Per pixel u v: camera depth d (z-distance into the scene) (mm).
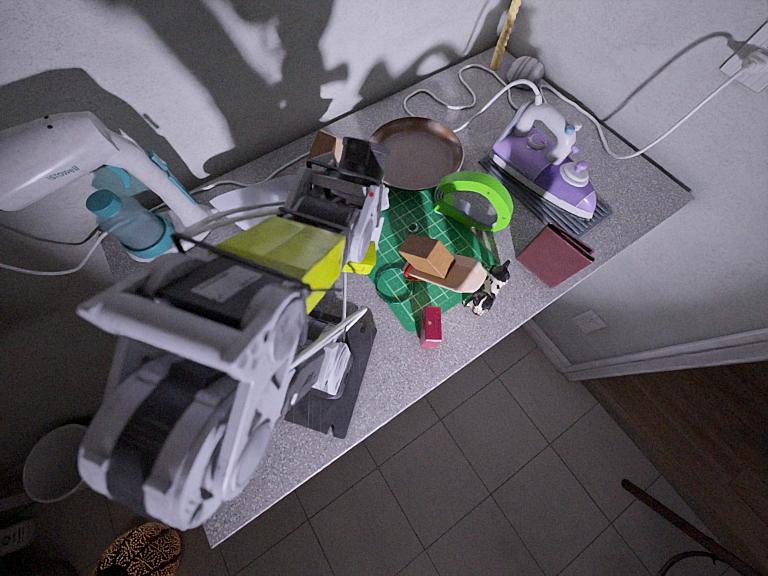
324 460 439
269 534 1149
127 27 399
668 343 838
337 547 1132
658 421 1278
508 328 508
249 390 142
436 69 755
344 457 1241
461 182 493
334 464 1232
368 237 291
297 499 1189
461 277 423
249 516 416
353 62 616
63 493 1022
